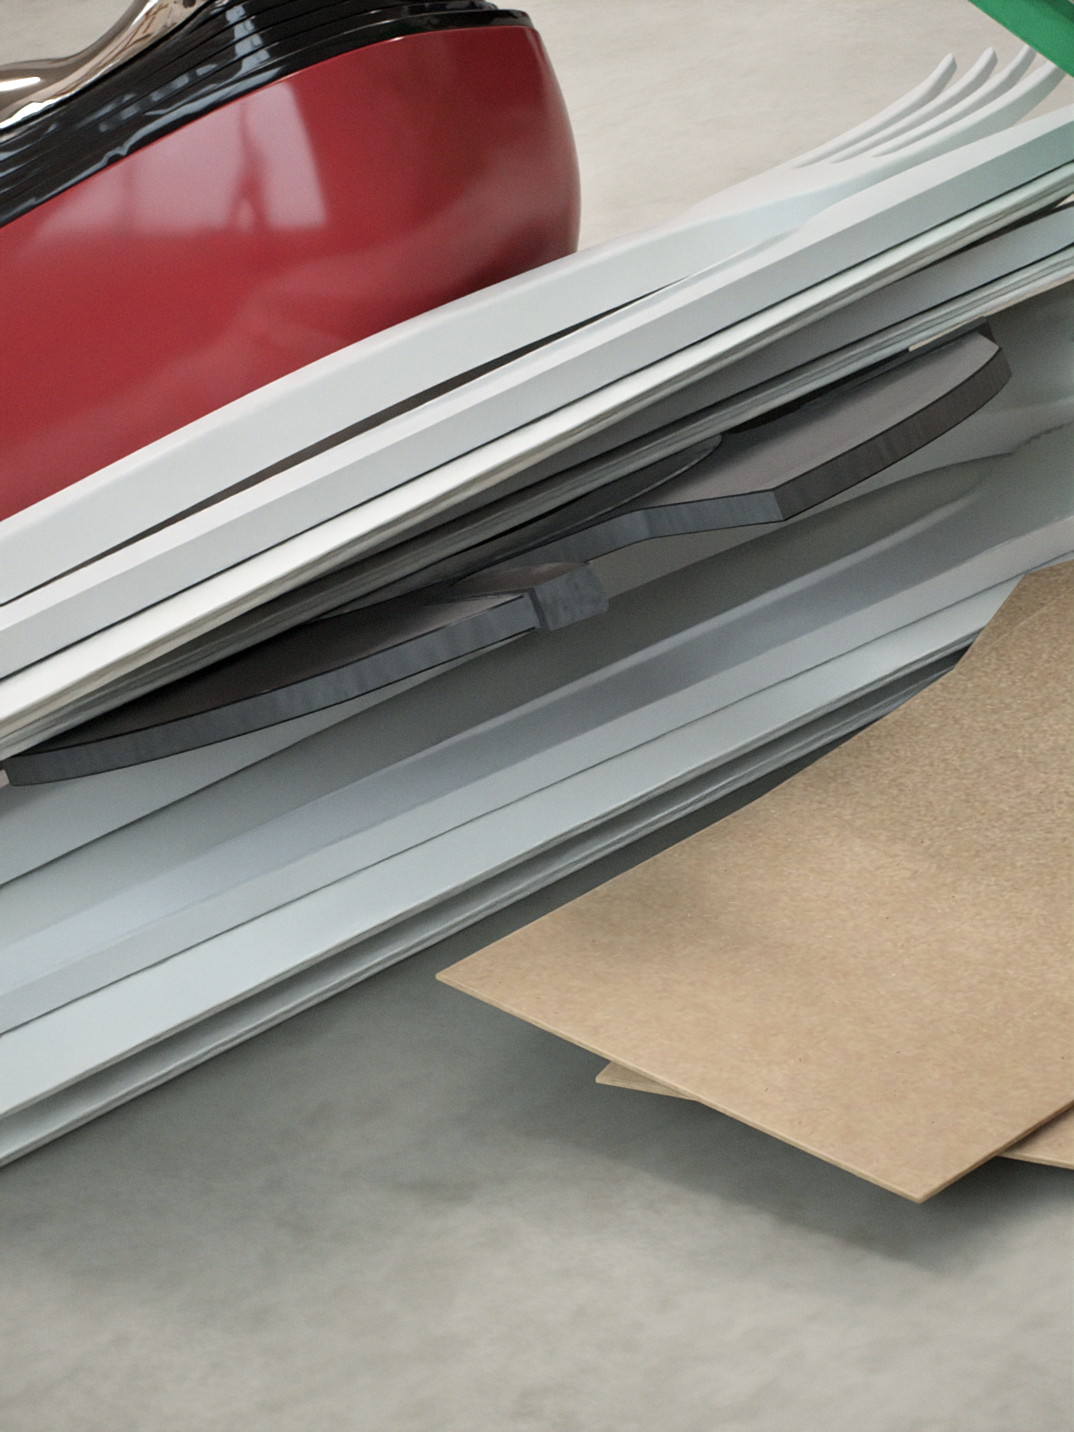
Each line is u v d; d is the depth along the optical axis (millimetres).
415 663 331
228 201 388
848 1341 291
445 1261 313
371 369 375
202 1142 337
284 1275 316
